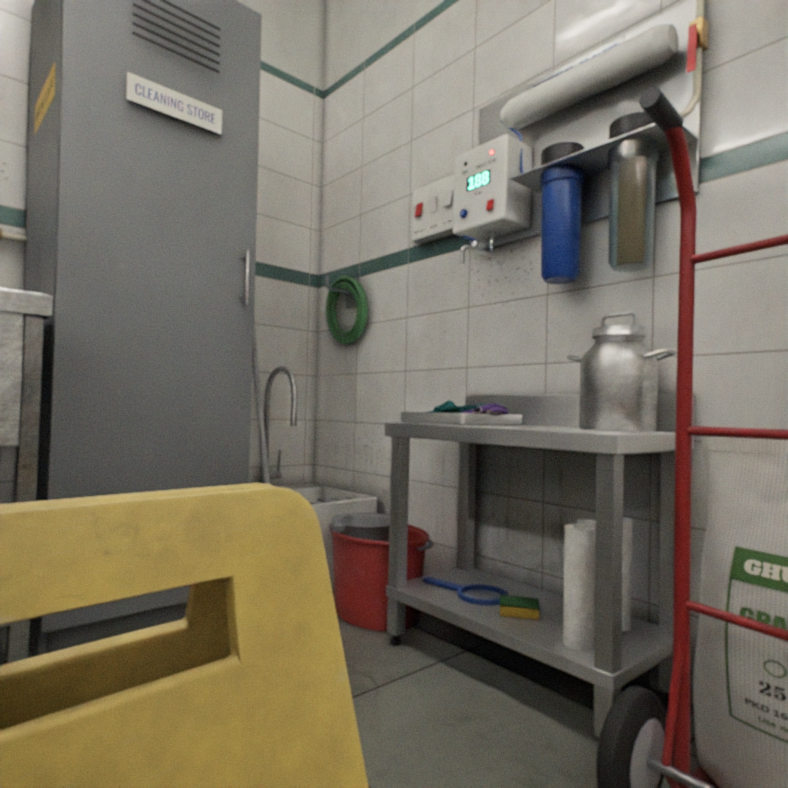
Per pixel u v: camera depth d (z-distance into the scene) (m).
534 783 0.986
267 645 0.260
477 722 1.170
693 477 1.284
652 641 1.222
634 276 1.404
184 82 1.603
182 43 1.600
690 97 1.308
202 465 1.634
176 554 0.244
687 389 0.925
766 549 0.906
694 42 1.254
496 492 1.707
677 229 1.330
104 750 0.208
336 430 2.359
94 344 1.446
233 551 0.261
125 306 1.495
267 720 0.251
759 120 1.213
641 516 1.370
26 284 1.733
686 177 0.919
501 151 1.560
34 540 0.211
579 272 1.520
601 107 1.475
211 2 1.657
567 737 1.127
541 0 1.649
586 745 1.103
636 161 1.305
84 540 0.222
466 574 1.676
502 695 1.283
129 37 1.507
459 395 1.835
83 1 1.435
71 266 1.412
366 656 1.463
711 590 0.964
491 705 1.238
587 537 1.168
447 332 1.887
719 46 1.279
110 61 1.475
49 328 1.432
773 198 1.187
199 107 1.609
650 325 1.369
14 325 1.189
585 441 1.097
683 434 0.924
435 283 1.939
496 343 1.727
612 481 1.069
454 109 1.899
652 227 1.375
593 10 1.520
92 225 1.444
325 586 0.290
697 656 1.004
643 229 1.307
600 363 1.255
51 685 0.250
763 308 1.192
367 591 1.636
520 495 1.640
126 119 1.500
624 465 1.406
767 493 0.943
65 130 1.406
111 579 0.224
